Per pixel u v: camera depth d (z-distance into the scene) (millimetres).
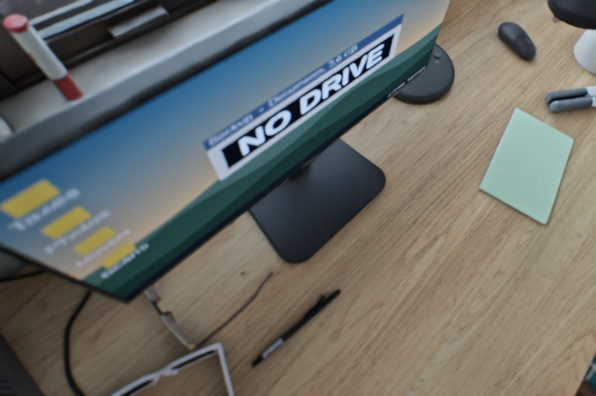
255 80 384
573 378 654
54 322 529
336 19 423
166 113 322
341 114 599
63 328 528
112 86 293
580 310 715
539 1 1128
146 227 403
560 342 678
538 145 869
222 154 423
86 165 293
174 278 590
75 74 529
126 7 548
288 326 595
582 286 738
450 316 658
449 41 967
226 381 521
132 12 557
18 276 530
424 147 806
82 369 512
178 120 338
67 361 508
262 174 528
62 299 543
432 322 646
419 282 673
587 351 681
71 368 510
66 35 507
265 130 459
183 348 550
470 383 615
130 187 346
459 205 761
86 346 525
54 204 293
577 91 943
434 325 645
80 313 541
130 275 439
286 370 567
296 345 585
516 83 952
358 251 675
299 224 662
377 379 588
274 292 613
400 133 809
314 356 584
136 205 368
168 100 314
